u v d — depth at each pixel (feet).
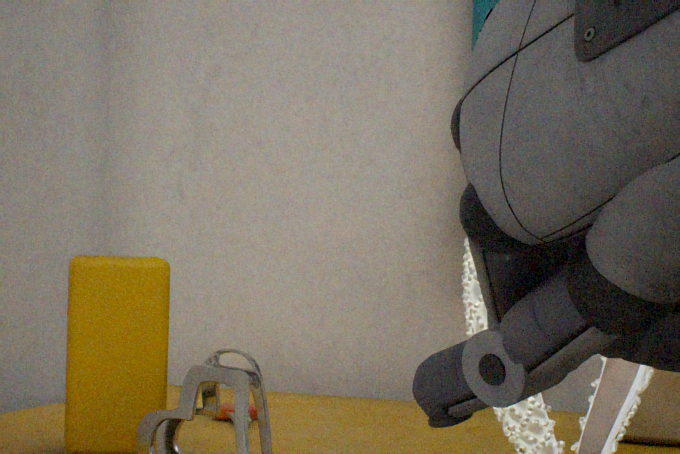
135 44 2.918
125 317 1.906
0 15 2.562
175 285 2.886
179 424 1.827
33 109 2.670
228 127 2.848
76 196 2.822
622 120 0.926
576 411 2.616
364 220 2.753
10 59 2.595
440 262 2.702
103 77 2.907
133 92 2.919
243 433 1.716
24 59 2.638
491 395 1.117
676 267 0.975
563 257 1.245
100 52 2.894
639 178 0.946
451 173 2.696
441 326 2.701
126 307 1.906
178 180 2.884
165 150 2.894
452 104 2.695
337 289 2.770
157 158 2.900
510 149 1.002
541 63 0.989
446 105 2.699
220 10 2.855
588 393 2.608
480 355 1.116
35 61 2.672
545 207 0.996
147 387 1.912
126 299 1.906
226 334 2.848
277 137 2.813
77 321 1.895
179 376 2.882
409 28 2.724
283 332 2.808
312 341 2.787
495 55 1.045
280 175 2.811
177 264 2.884
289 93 2.805
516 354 1.088
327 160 2.778
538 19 1.010
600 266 1.004
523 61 1.009
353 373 2.759
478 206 1.050
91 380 1.899
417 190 2.718
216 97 2.857
